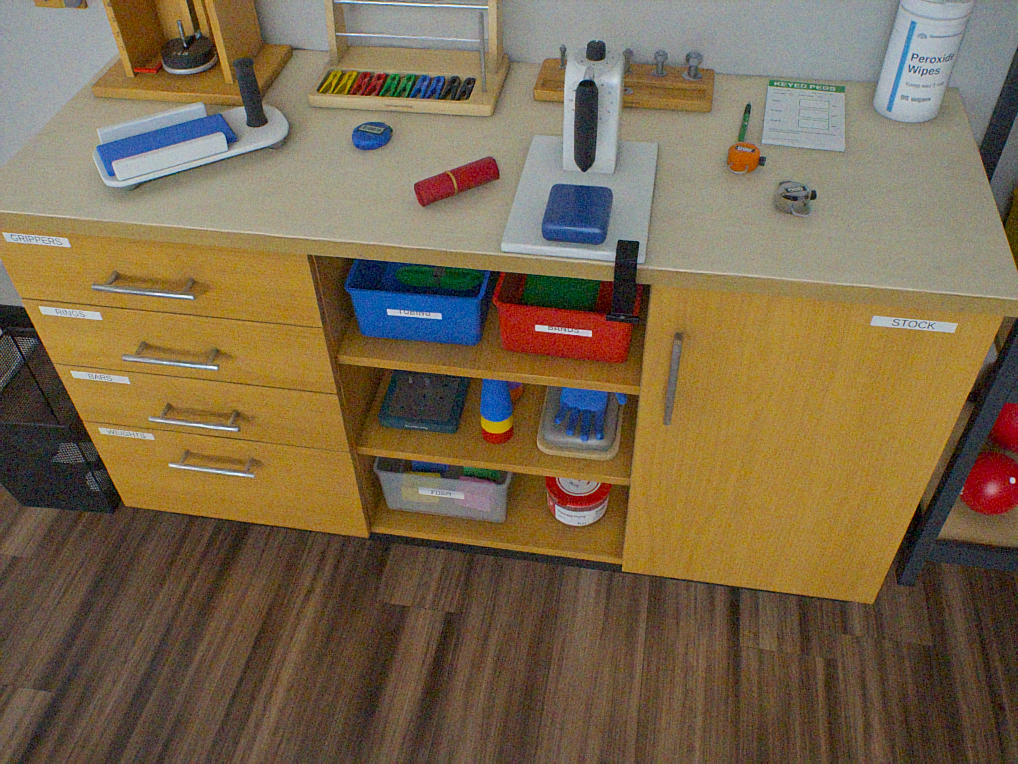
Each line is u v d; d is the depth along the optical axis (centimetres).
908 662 177.5
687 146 149.9
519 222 133.9
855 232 132.8
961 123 152.7
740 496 160.5
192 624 187.2
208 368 154.4
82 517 206.7
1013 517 185.6
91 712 174.7
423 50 170.8
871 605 186.2
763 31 160.6
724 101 159.7
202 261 143.8
